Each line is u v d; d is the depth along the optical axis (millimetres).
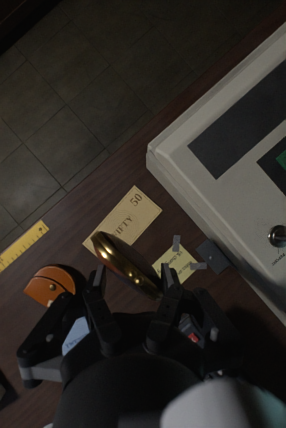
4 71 1314
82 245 409
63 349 412
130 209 405
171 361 104
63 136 1320
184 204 342
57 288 390
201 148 246
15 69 1313
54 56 1311
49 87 1315
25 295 411
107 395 88
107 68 1310
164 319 150
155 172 349
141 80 1311
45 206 1330
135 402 84
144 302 410
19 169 1326
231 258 345
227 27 1301
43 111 1318
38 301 392
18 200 1330
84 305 182
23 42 1310
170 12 1301
